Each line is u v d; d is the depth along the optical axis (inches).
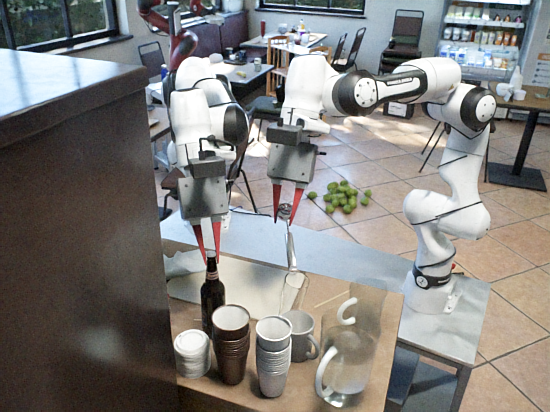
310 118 40.97
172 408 38.76
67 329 24.33
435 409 68.57
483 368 86.83
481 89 47.24
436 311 59.43
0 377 20.66
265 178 155.36
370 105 40.46
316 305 49.71
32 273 21.30
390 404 65.28
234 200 141.12
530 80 203.35
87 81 22.86
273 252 70.54
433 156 176.42
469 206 52.24
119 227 26.97
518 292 106.75
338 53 209.17
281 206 45.87
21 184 19.76
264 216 79.88
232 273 53.97
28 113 19.13
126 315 29.43
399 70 45.06
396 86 41.92
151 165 28.91
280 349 36.68
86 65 25.78
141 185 28.29
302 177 42.38
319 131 40.51
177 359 40.52
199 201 40.41
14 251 20.08
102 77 23.62
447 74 46.55
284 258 69.27
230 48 236.77
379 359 43.53
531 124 151.49
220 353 38.44
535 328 96.58
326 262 68.71
